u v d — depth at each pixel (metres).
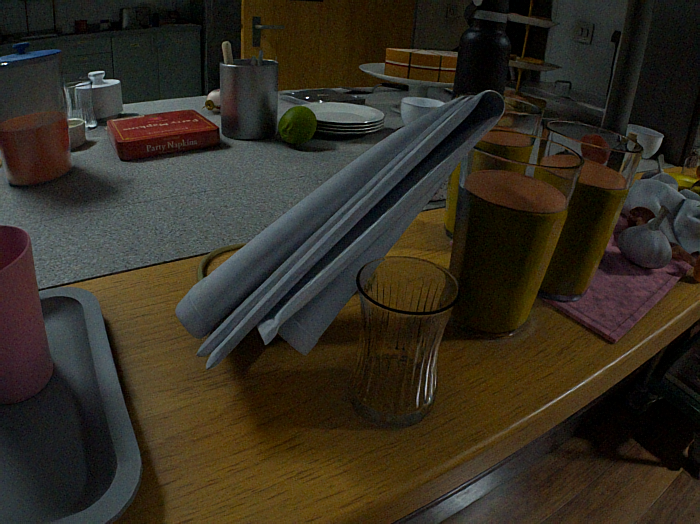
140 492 0.226
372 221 0.276
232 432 0.270
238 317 0.271
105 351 0.292
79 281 0.391
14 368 0.244
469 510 1.154
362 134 0.856
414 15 2.631
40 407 0.259
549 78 1.926
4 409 0.251
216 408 0.285
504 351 0.354
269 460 0.255
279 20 2.206
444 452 0.269
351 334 0.360
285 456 0.259
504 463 1.150
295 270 0.262
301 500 0.235
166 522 0.213
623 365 0.360
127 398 0.282
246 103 0.743
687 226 0.514
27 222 0.476
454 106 0.286
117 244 0.449
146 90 3.948
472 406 0.303
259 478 0.244
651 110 0.957
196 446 0.258
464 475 0.280
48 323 0.329
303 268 0.262
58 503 0.206
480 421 0.292
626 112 1.080
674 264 0.497
